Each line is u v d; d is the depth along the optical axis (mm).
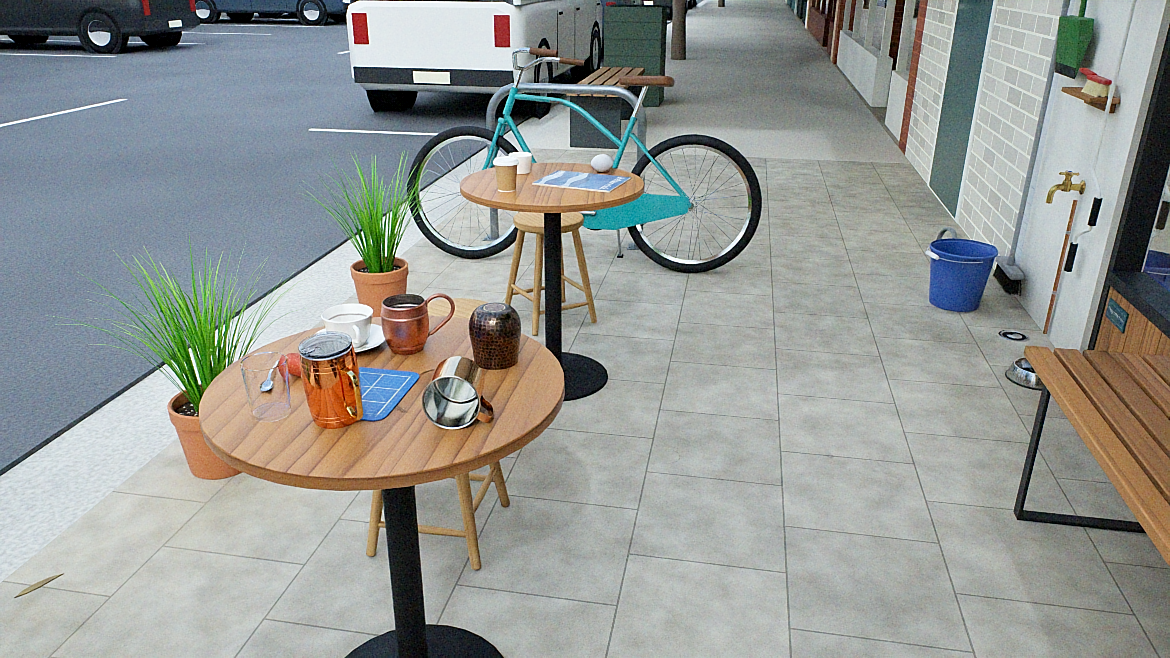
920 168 6308
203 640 1947
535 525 2350
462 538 2295
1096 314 3153
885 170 6431
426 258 4473
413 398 1460
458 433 1352
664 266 4278
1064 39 3412
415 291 4022
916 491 2508
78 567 2180
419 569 1669
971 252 3909
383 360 1599
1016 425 2871
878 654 1915
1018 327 3649
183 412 2541
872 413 2944
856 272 4294
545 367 1574
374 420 1385
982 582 2139
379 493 2166
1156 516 1649
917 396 3061
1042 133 3794
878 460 2665
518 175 3001
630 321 3694
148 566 2184
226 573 2160
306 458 1282
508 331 1535
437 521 2365
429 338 1694
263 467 1261
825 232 4934
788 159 6782
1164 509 1670
